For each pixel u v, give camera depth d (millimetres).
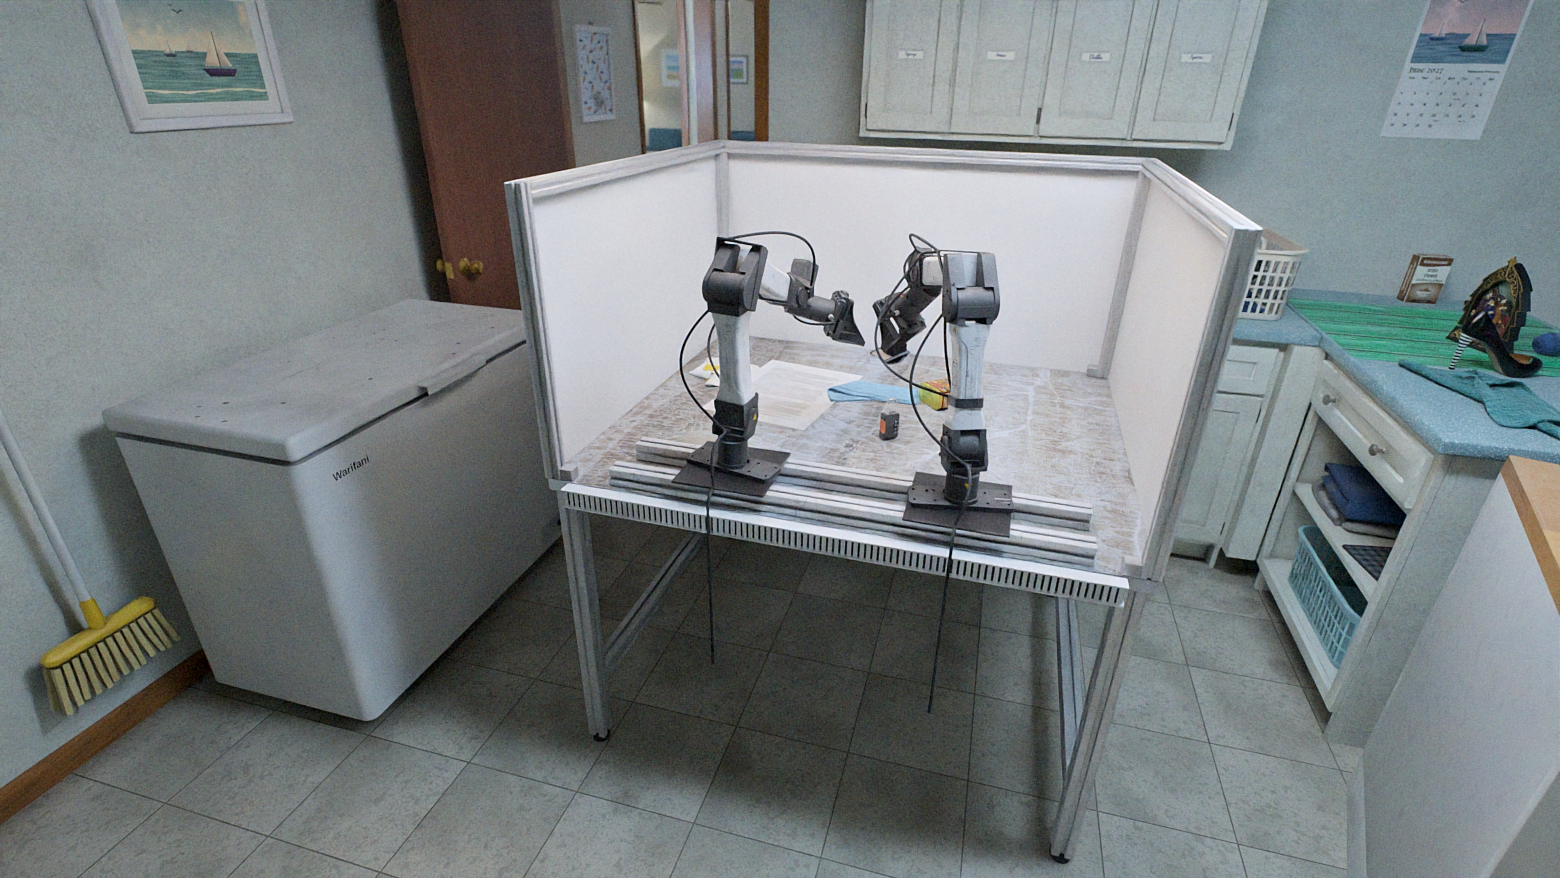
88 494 1830
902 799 1834
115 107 1775
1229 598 2566
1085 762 1565
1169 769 1926
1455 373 1965
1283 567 2500
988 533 1379
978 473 1438
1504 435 1634
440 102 2515
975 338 1372
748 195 2328
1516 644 1201
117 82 1759
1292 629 2251
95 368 1808
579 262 1633
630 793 1837
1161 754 1969
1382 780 1635
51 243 1691
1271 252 2284
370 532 1871
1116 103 2421
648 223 1917
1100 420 1951
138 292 1877
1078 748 1544
